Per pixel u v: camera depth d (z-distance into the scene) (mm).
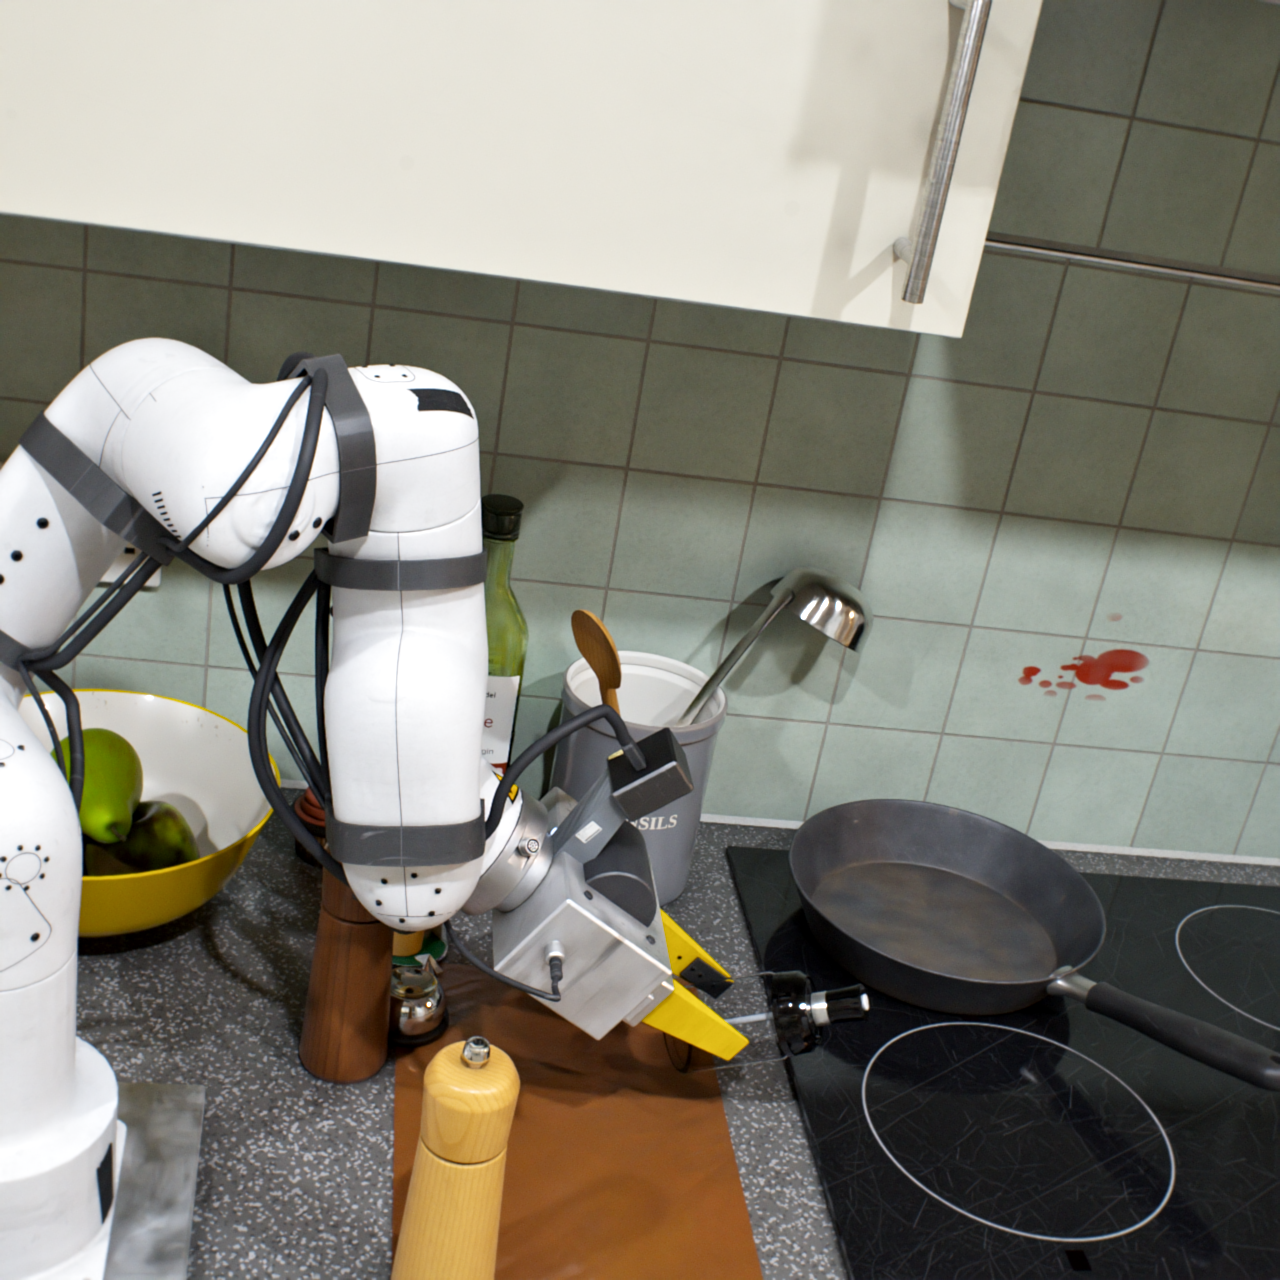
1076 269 1247
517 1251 950
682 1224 990
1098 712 1418
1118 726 1426
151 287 1175
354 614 859
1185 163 1221
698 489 1289
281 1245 926
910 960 1259
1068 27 1169
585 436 1260
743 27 835
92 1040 1049
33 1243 838
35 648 859
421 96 832
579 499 1281
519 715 1355
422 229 860
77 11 796
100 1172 862
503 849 942
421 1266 864
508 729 1259
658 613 1330
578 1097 1077
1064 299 1256
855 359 1258
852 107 858
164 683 1307
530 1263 943
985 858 1378
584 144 851
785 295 897
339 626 871
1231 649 1406
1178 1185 1083
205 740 1253
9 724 805
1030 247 1235
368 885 886
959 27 847
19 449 843
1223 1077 1197
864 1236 997
